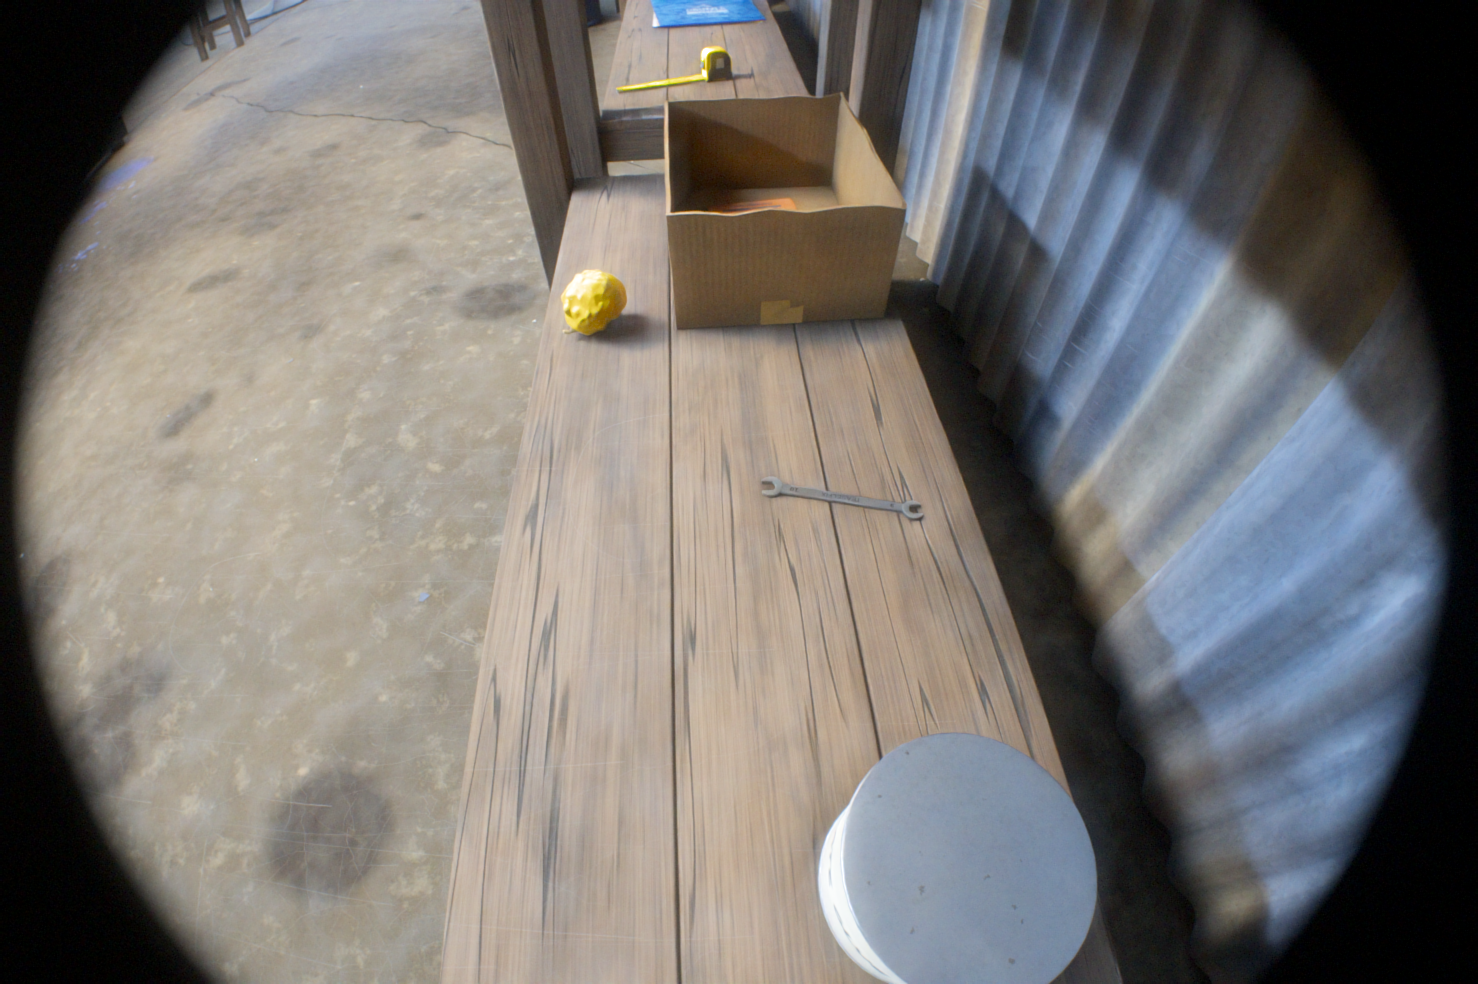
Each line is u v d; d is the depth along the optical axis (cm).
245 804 58.7
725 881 37.4
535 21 72.3
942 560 51.6
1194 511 53.5
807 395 64.1
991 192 85.5
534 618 48.6
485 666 46.2
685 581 50.6
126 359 104.8
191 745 62.1
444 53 209.2
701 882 37.4
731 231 61.5
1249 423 45.7
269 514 82.0
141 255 129.8
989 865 28.0
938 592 49.8
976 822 29.2
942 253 108.6
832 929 35.3
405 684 67.5
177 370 101.9
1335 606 38.0
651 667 46.1
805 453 59.0
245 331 108.1
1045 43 68.3
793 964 34.5
